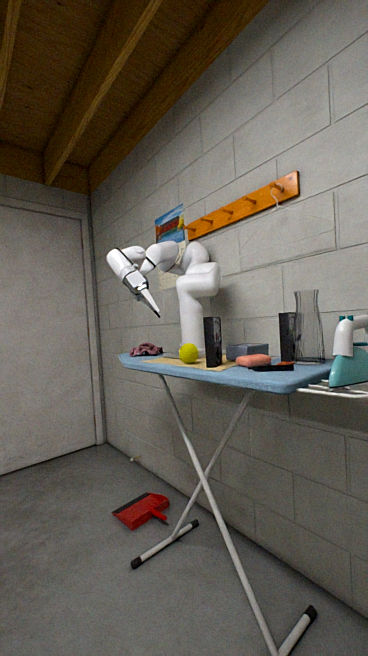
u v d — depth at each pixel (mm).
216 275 1105
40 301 2218
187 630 931
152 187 1726
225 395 1364
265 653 853
